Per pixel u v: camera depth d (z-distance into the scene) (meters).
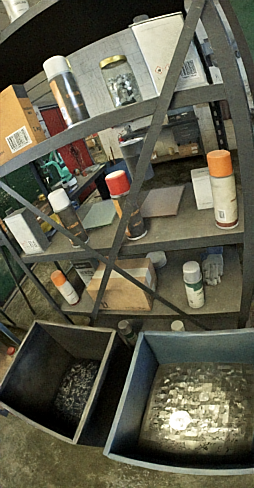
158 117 0.375
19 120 0.497
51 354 0.974
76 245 0.713
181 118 3.224
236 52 2.135
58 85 0.400
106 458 0.701
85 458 0.715
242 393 0.566
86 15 0.339
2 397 0.642
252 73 0.414
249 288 0.594
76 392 0.862
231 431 0.459
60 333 0.931
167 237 0.586
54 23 0.330
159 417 0.596
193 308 0.771
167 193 0.802
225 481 0.428
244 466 0.288
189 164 3.739
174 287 0.894
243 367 0.683
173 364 0.817
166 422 0.571
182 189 0.788
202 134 3.792
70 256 0.727
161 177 3.609
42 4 0.238
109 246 0.652
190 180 3.093
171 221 0.646
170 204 0.720
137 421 0.589
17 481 0.572
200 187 0.599
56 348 1.017
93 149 8.597
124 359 0.784
